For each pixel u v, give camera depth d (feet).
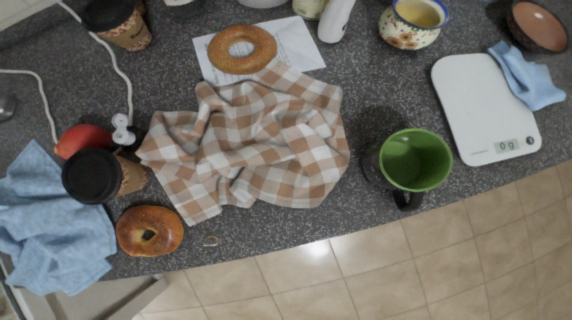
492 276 4.113
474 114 1.354
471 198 4.278
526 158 1.387
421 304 4.067
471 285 4.098
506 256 4.154
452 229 4.219
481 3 1.510
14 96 1.426
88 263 1.240
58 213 1.224
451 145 1.394
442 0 1.505
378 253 4.179
